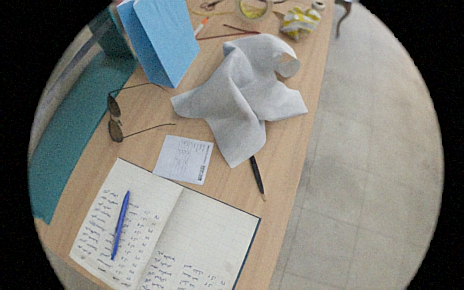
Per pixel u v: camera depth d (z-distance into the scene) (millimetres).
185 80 453
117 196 356
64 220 350
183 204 353
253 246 339
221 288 309
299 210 1139
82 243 328
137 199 354
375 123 1328
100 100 428
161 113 425
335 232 1097
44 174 370
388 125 1325
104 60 471
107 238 332
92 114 416
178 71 436
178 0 337
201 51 484
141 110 428
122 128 414
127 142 403
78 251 323
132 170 373
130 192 359
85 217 343
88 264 316
